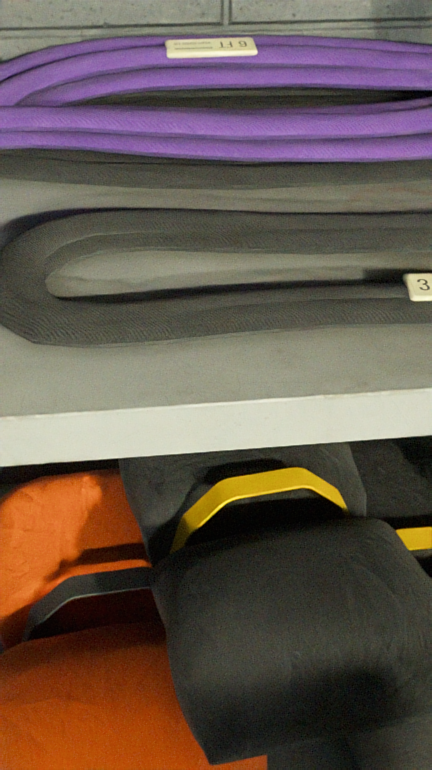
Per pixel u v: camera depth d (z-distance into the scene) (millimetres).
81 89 757
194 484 877
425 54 792
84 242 620
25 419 500
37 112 687
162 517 872
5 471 1113
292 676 721
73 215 631
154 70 779
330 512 905
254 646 718
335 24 869
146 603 921
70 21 838
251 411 516
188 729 765
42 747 752
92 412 503
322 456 904
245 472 886
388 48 818
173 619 756
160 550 879
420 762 810
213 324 548
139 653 807
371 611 739
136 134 685
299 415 521
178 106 806
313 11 860
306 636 727
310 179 701
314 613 735
